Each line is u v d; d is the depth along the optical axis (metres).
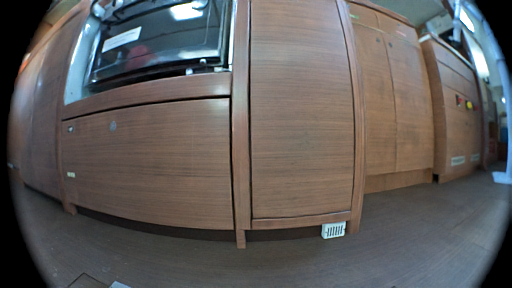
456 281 0.097
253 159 0.341
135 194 0.330
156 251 0.298
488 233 0.127
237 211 0.343
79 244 0.213
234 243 0.372
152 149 0.328
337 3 0.331
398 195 0.594
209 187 0.338
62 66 0.285
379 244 0.307
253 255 0.326
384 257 0.257
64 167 0.309
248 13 0.322
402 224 0.365
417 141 0.650
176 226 0.370
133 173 0.327
